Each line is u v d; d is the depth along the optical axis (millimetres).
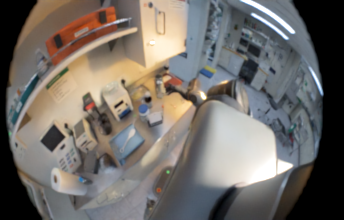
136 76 865
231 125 101
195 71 1919
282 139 1206
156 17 400
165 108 753
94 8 300
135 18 373
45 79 155
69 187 224
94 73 545
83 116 608
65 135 427
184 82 954
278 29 699
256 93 2300
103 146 551
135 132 606
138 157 527
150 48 497
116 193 595
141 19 355
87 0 231
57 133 369
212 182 66
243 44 2310
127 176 562
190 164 85
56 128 359
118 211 805
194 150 94
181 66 2222
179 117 702
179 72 2377
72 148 453
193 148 97
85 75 496
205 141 94
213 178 68
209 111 120
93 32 261
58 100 382
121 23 475
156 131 635
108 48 533
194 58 1762
